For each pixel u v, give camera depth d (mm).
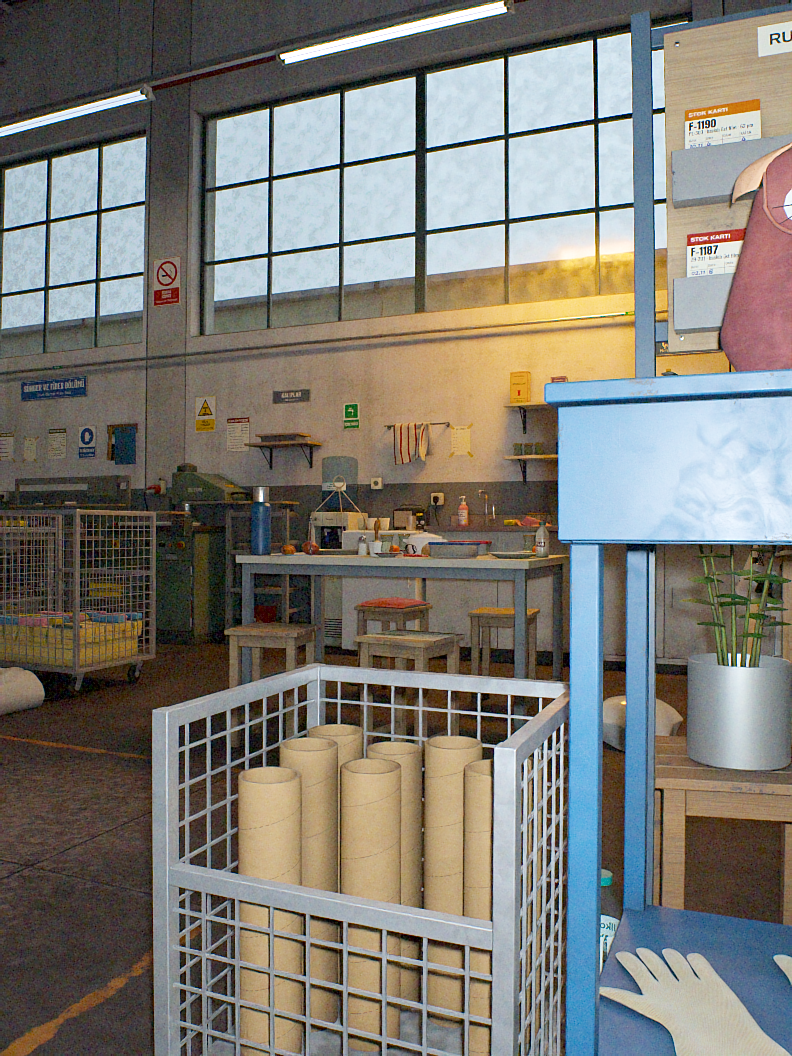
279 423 6820
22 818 2499
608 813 2581
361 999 1204
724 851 2261
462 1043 1168
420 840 1339
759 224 952
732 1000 972
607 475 842
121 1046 1385
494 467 6123
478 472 6170
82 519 7604
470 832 1147
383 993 979
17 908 1896
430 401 6320
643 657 1241
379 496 6472
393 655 3109
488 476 6140
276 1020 1156
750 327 934
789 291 908
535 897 1029
